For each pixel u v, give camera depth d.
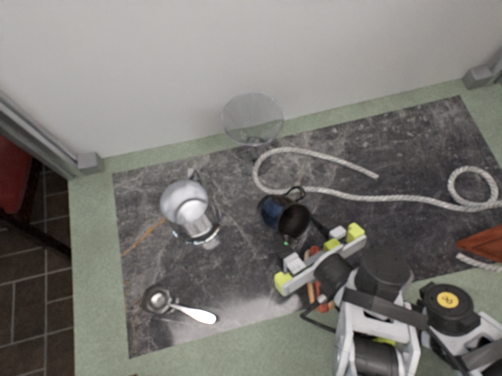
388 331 0.392
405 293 0.587
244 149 0.785
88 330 0.651
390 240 0.706
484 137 0.790
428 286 0.492
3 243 1.632
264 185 0.752
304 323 0.651
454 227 0.715
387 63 0.716
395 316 0.387
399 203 0.735
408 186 0.748
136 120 0.682
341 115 0.816
